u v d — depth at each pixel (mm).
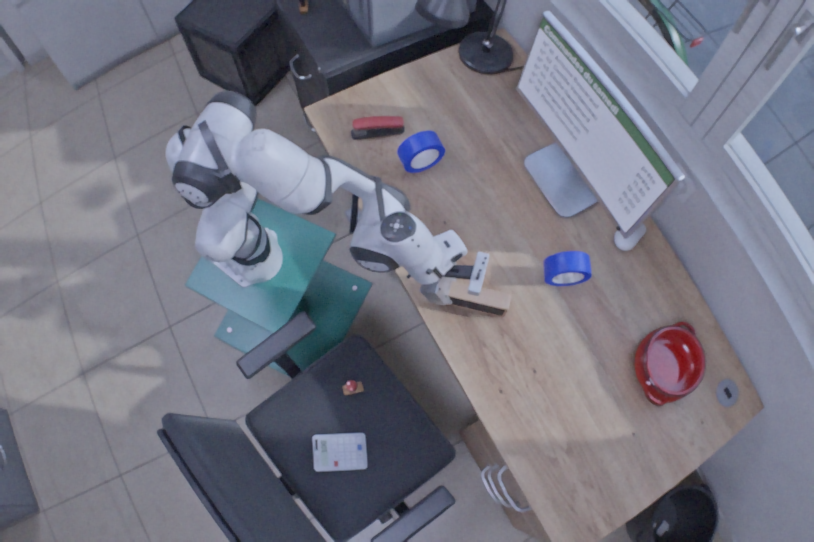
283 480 1537
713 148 1177
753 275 1199
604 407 1297
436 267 1171
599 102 1169
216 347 2070
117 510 1831
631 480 1232
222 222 1229
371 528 1852
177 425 1045
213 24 2100
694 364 1312
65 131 2420
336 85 1700
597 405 1299
